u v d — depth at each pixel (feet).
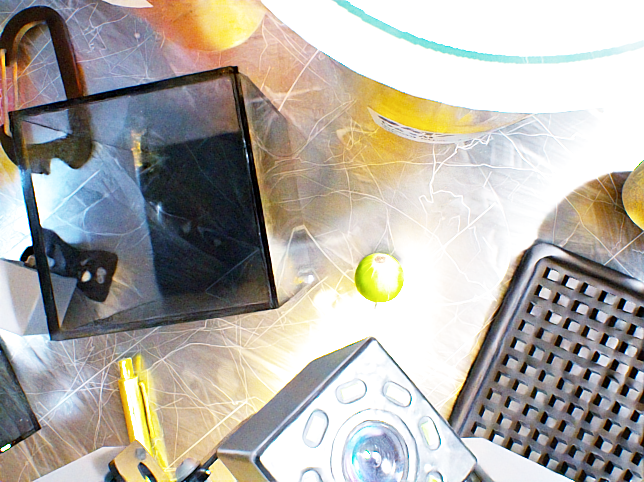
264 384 0.760
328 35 0.203
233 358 0.763
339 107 0.725
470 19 0.197
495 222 0.709
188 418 0.777
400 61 0.200
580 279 0.691
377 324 0.736
